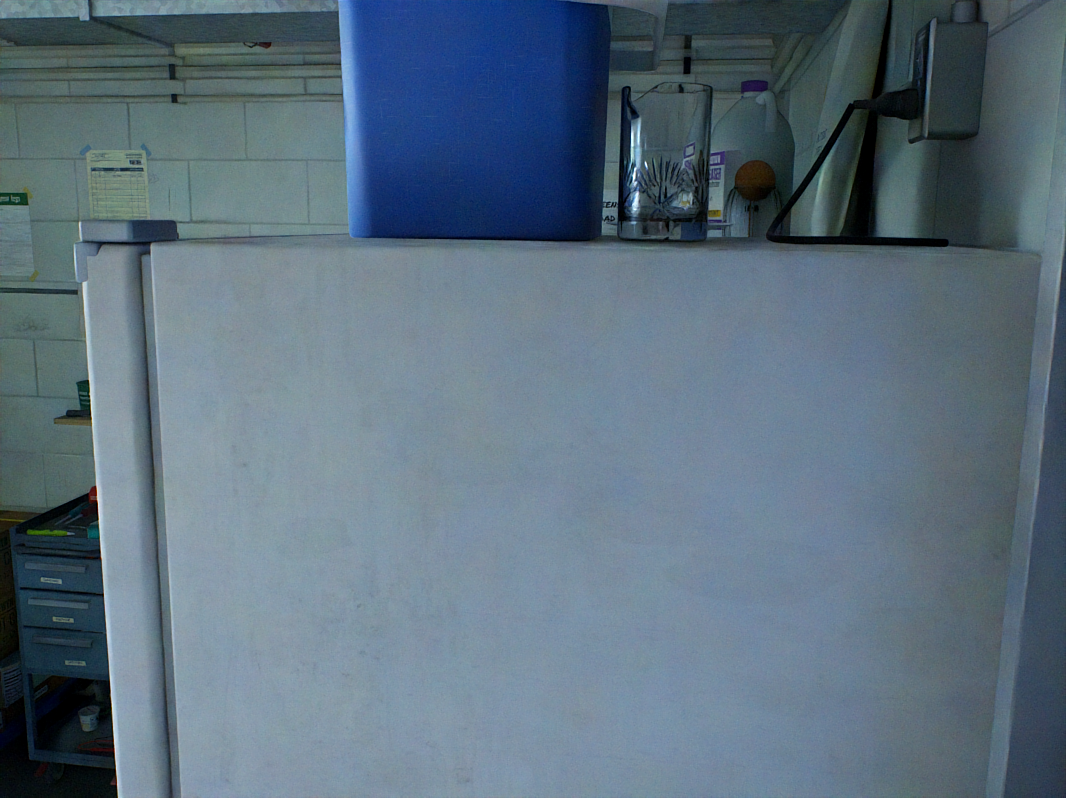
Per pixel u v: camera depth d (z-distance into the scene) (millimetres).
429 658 745
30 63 3171
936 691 686
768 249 720
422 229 936
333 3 1968
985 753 688
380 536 733
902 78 1295
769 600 694
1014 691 600
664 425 684
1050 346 563
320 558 745
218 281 719
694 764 725
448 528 724
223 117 3098
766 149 1672
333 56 3008
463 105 909
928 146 1137
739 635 702
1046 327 569
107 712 3311
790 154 1699
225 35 2247
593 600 715
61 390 3359
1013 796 611
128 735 803
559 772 744
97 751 3105
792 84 2756
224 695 779
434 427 712
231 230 3159
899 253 675
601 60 984
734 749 717
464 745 753
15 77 3122
